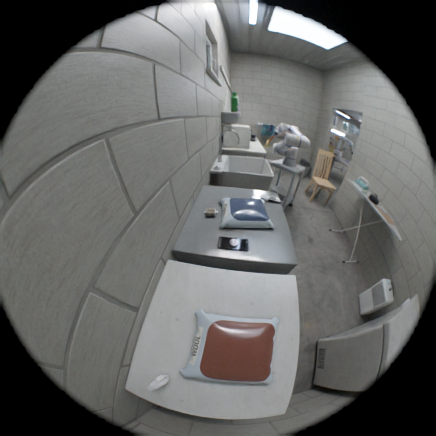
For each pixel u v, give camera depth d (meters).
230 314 0.382
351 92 0.690
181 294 0.435
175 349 0.290
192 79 0.437
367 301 0.681
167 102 0.335
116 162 0.229
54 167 0.093
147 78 0.199
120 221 0.274
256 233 0.638
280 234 0.628
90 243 0.190
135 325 0.308
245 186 1.237
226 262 0.570
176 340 0.314
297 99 1.945
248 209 0.670
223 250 0.574
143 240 0.375
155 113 0.302
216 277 0.485
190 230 0.662
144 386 0.164
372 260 0.955
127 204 0.292
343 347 0.364
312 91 1.622
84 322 0.138
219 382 0.208
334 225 1.795
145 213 0.373
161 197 0.454
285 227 0.661
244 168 1.620
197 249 0.580
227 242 0.596
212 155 1.214
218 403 0.142
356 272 1.122
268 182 1.151
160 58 0.184
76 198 0.151
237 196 0.873
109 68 0.084
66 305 0.110
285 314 0.360
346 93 0.828
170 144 0.441
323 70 0.965
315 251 1.469
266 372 0.197
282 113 2.345
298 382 0.426
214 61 0.746
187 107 0.491
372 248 0.998
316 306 0.972
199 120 0.688
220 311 0.391
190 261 0.627
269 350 0.250
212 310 0.394
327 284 1.120
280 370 0.214
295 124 2.445
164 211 0.489
